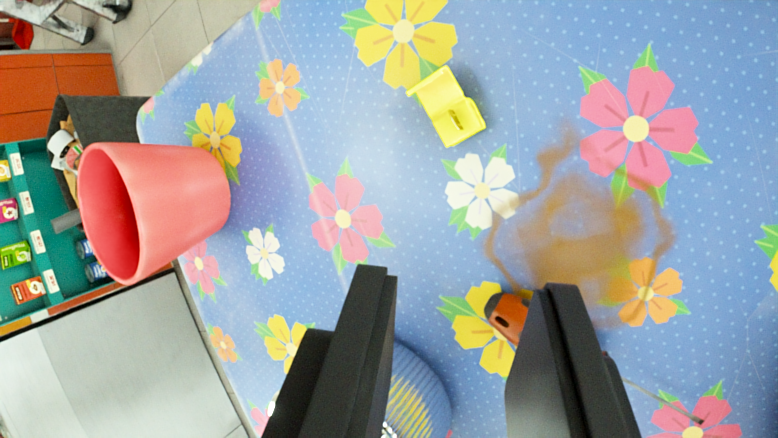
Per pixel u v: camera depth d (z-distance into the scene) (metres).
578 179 0.209
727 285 0.181
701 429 0.199
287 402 0.054
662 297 0.199
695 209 0.183
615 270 0.209
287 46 0.276
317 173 0.287
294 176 0.297
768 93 0.155
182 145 0.354
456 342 0.265
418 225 0.259
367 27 0.245
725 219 0.177
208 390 1.708
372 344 0.056
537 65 0.206
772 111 0.156
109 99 1.143
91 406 1.258
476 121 0.215
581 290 0.220
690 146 0.179
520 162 0.222
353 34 0.251
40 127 1.340
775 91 0.153
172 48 1.452
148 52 1.534
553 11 0.195
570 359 0.053
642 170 0.193
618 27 0.182
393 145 0.255
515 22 0.206
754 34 0.152
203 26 1.347
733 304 0.181
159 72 1.519
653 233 0.196
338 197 0.283
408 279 0.272
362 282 0.066
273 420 0.051
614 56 0.187
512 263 0.236
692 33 0.166
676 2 0.166
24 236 1.182
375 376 0.051
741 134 0.165
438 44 0.228
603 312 0.217
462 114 0.218
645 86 0.183
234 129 0.317
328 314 0.312
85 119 1.039
